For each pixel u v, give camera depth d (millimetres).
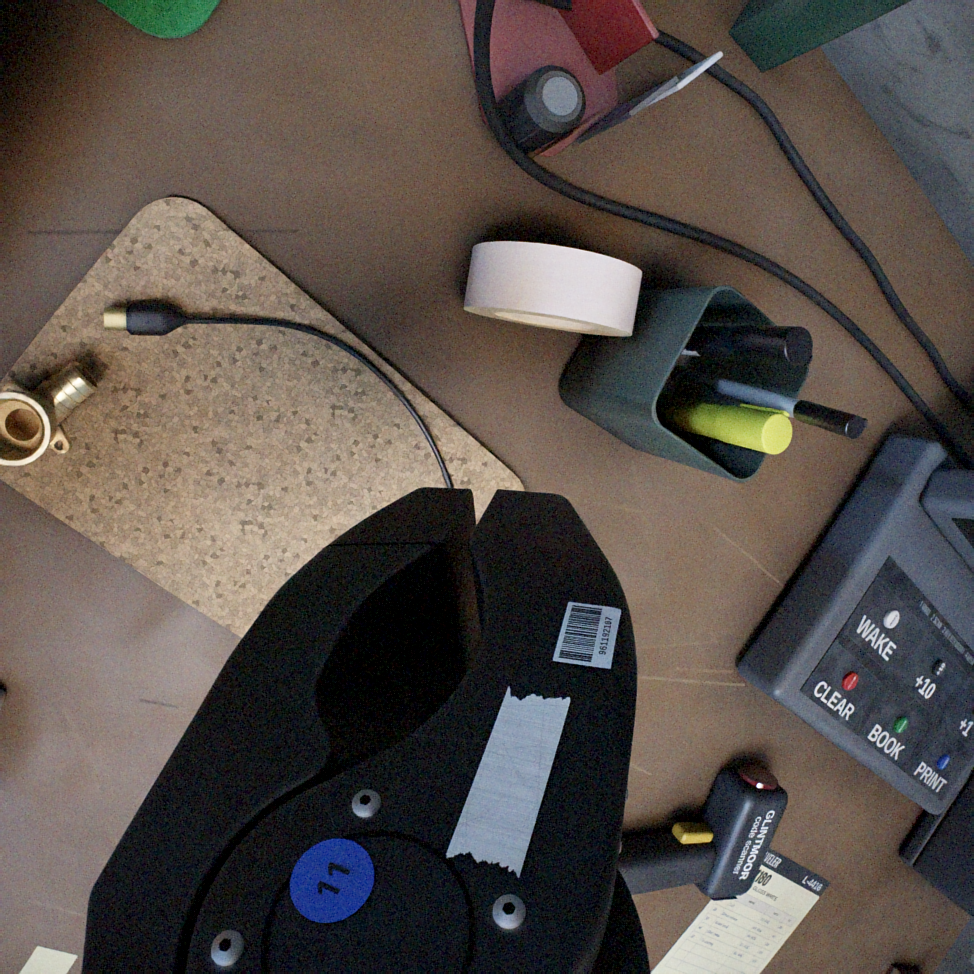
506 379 376
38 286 289
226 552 342
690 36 366
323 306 335
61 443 304
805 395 451
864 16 311
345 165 323
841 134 415
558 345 382
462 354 365
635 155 371
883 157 431
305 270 328
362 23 309
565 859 75
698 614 460
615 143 366
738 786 479
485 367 371
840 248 434
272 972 67
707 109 380
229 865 77
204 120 297
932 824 609
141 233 296
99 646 334
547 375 384
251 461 336
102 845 357
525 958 67
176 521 330
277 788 86
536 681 97
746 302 300
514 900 71
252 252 314
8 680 322
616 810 80
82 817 350
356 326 343
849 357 457
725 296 307
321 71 308
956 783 547
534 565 122
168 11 278
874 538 441
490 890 73
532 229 362
